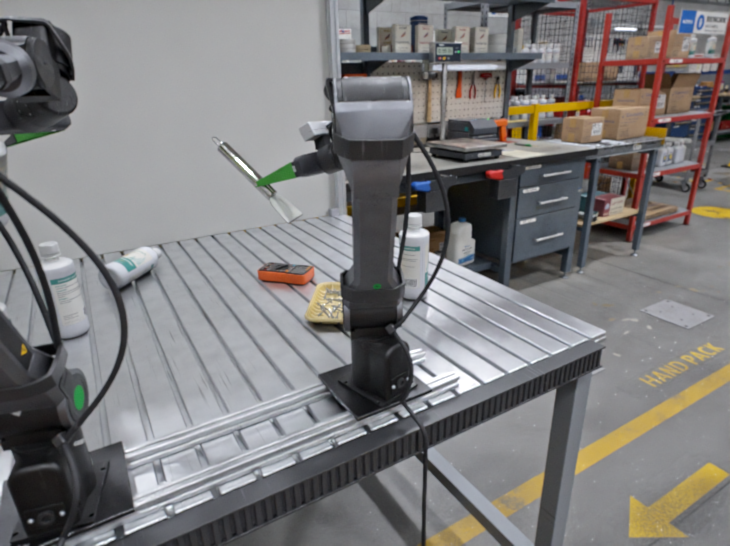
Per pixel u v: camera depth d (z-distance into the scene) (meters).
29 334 0.990
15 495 0.477
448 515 1.578
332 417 0.674
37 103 0.594
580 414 0.989
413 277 1.044
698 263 3.573
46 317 0.493
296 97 1.558
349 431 0.675
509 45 3.383
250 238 1.516
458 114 3.359
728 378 2.238
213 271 1.260
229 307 1.071
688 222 4.458
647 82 4.089
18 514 0.487
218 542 0.564
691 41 3.959
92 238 1.384
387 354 0.665
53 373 0.460
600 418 2.002
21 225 0.410
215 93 1.432
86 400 0.531
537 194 2.935
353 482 0.648
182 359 0.863
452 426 0.722
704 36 9.092
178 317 1.031
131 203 1.407
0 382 0.433
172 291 1.146
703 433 1.906
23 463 0.479
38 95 0.574
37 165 1.266
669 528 1.514
